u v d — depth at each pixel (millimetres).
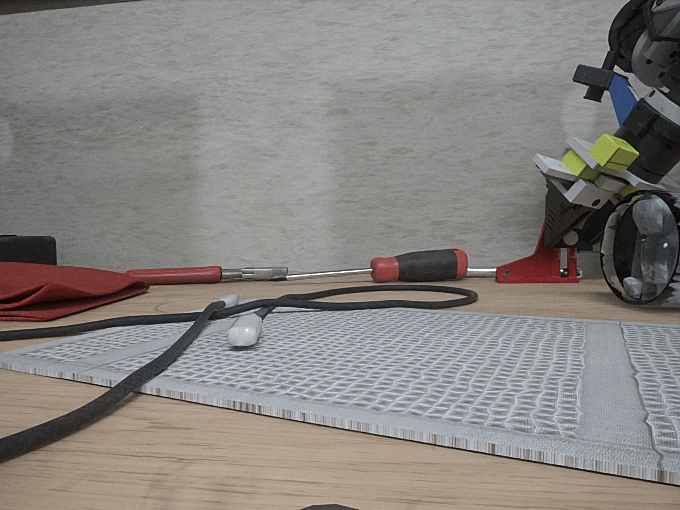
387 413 151
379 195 687
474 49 656
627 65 500
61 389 186
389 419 146
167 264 746
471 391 171
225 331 272
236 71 713
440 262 531
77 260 772
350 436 143
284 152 707
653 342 239
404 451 133
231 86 715
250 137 714
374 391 171
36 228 781
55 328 275
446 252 539
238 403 162
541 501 108
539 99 646
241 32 709
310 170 702
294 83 700
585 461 121
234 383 181
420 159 675
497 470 122
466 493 112
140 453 133
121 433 146
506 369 196
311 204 704
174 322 299
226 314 308
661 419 144
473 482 117
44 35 762
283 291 467
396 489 114
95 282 407
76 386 189
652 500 108
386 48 676
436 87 667
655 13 454
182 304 392
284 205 711
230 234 727
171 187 739
